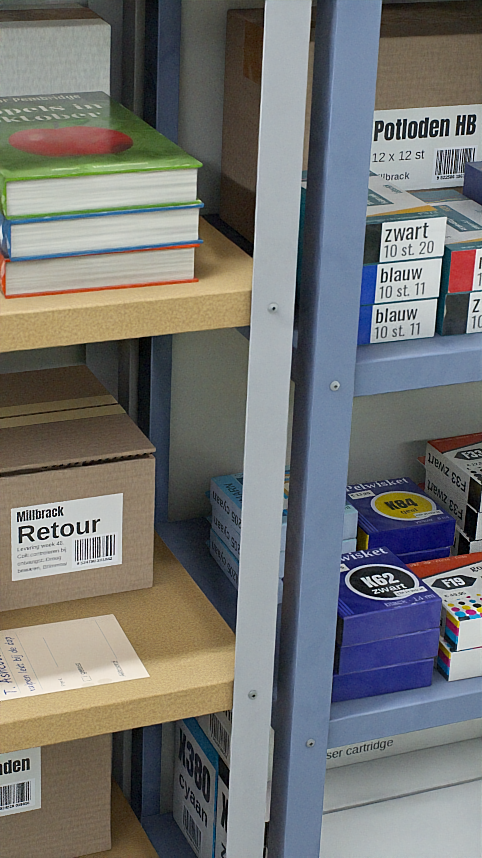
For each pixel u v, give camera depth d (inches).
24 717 54.12
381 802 68.21
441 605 59.90
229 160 64.52
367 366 53.70
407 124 60.99
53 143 51.42
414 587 60.41
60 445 59.51
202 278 51.72
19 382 64.37
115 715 55.34
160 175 49.80
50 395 63.39
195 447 71.69
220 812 71.34
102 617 59.77
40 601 60.33
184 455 71.64
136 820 72.64
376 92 60.15
